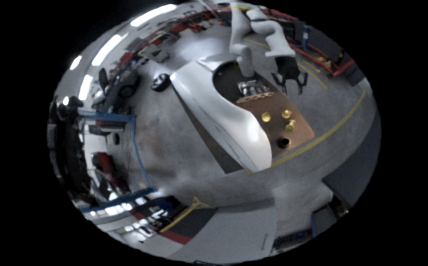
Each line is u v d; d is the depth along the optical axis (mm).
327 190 690
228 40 1463
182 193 1845
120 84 2058
